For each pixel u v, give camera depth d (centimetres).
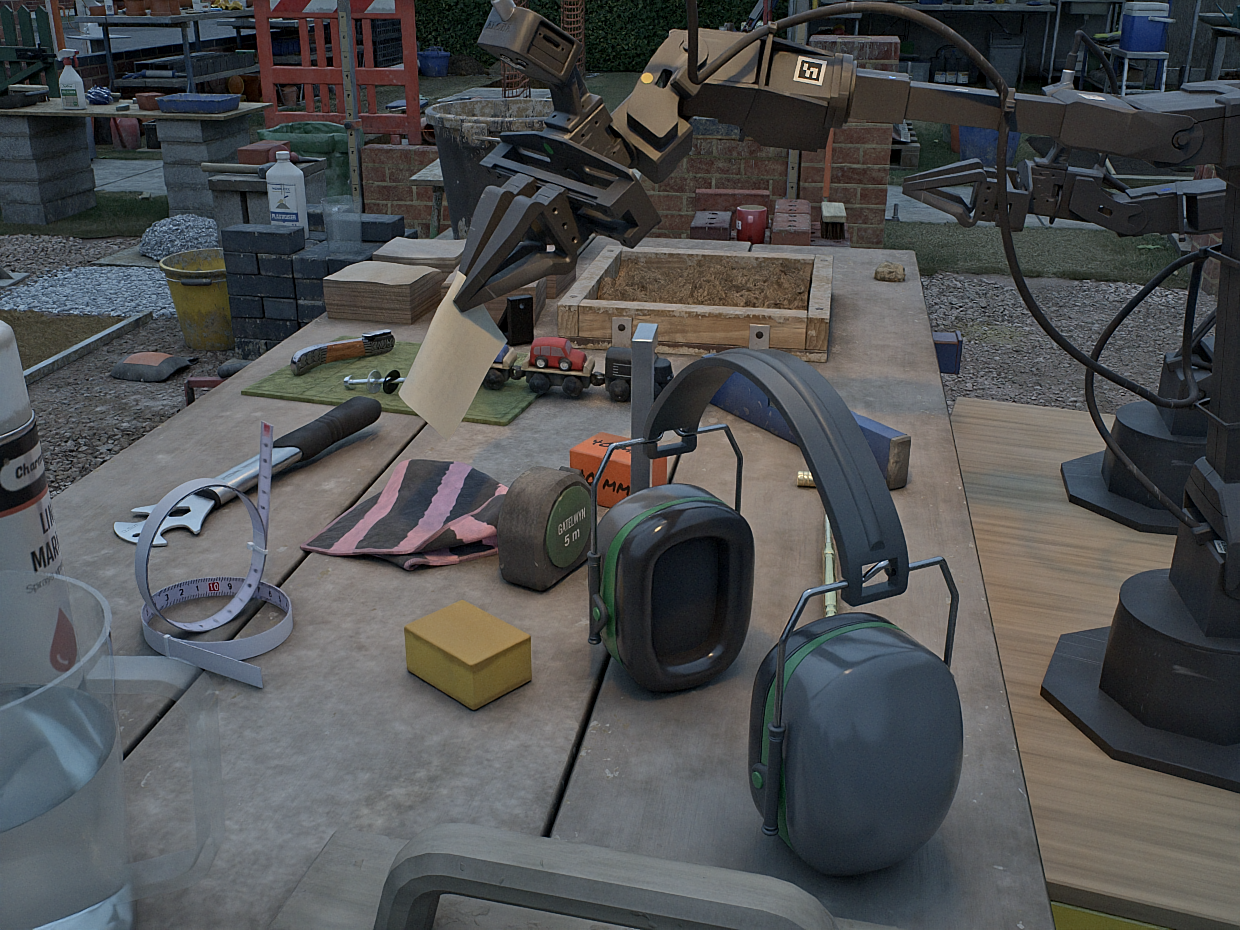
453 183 159.0
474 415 107.6
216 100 528.6
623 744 63.6
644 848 56.2
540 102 170.5
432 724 65.2
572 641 73.1
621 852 45.5
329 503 91.3
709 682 69.1
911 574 81.2
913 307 142.4
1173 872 75.2
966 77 1157.8
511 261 77.5
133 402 343.7
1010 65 1143.2
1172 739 86.5
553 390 115.0
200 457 99.5
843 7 72.9
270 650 72.1
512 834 46.4
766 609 76.8
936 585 79.7
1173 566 92.4
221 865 55.1
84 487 93.9
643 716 66.0
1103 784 83.2
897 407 111.0
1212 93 77.4
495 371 112.7
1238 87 77.6
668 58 76.8
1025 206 113.2
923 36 1210.9
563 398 113.0
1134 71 1014.5
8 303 437.2
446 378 76.0
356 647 72.4
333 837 54.3
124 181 674.9
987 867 55.1
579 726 65.4
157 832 57.1
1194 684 85.2
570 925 49.4
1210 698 85.0
